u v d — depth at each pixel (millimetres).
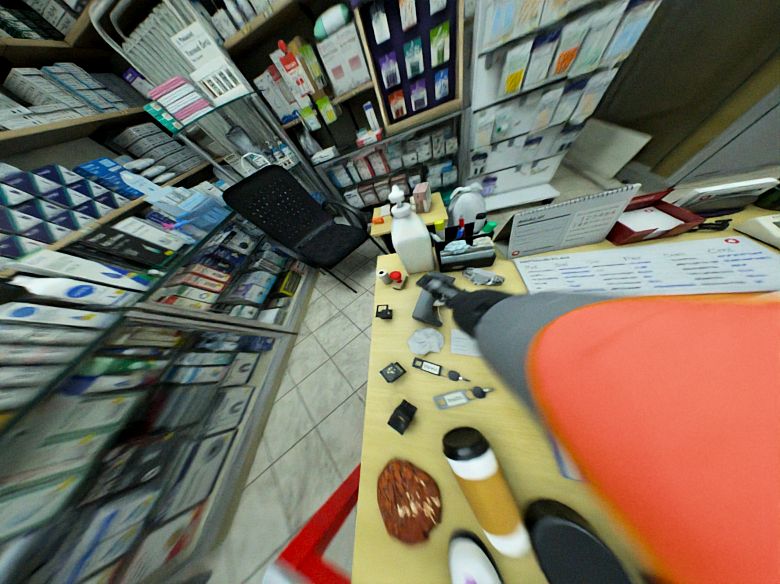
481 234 374
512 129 1071
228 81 880
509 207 1498
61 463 535
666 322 54
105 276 655
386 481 250
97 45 1087
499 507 187
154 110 868
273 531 761
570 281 342
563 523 182
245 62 1249
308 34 1134
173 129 935
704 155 976
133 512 626
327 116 1031
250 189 1007
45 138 978
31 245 837
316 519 307
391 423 274
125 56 1005
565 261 368
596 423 50
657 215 344
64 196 938
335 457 847
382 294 478
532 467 227
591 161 1443
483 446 219
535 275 371
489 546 203
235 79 882
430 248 380
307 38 1148
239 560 741
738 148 941
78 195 977
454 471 217
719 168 1039
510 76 818
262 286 1249
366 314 1296
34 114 904
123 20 1043
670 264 307
